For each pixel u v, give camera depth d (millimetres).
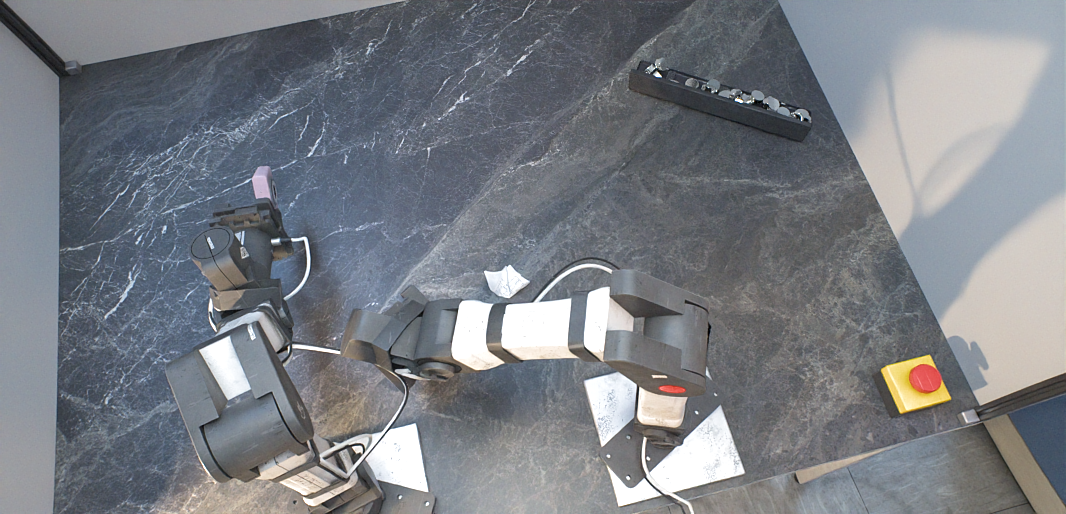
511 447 1071
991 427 1774
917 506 1748
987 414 1037
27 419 1041
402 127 1298
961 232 1031
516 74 1338
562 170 1256
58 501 1056
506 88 1327
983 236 989
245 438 665
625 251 1192
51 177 1246
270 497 1051
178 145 1292
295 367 1127
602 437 1060
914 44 1036
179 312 1167
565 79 1332
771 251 1187
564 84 1327
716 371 1110
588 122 1294
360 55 1363
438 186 1249
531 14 1393
